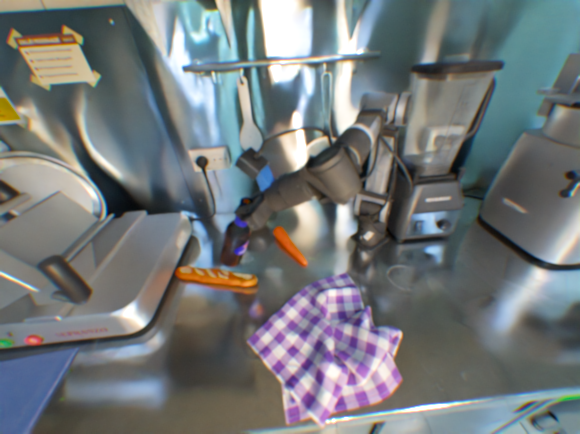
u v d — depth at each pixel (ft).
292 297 1.903
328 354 1.402
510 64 2.333
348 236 2.506
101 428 1.273
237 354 1.555
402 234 2.314
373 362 1.351
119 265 1.933
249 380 1.423
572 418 2.747
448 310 1.726
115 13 1.865
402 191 2.212
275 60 1.989
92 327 1.568
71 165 2.525
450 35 2.148
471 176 3.063
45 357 1.606
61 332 1.569
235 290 1.997
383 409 1.268
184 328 1.734
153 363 1.539
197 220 2.948
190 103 2.282
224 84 2.215
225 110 2.346
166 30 1.952
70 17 1.856
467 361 1.437
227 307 1.862
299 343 1.577
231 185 2.832
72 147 2.420
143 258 1.988
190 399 1.360
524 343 1.504
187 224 2.534
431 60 2.251
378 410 1.266
